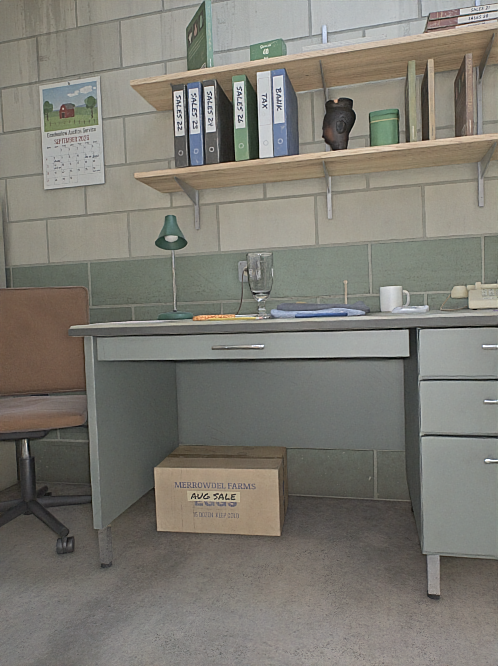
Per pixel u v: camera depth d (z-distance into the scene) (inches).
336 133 71.21
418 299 75.90
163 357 55.66
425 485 49.71
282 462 71.96
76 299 80.73
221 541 66.63
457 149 66.22
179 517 69.79
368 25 75.61
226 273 82.82
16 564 62.46
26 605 53.43
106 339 57.21
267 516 67.66
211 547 65.04
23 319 78.92
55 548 66.40
